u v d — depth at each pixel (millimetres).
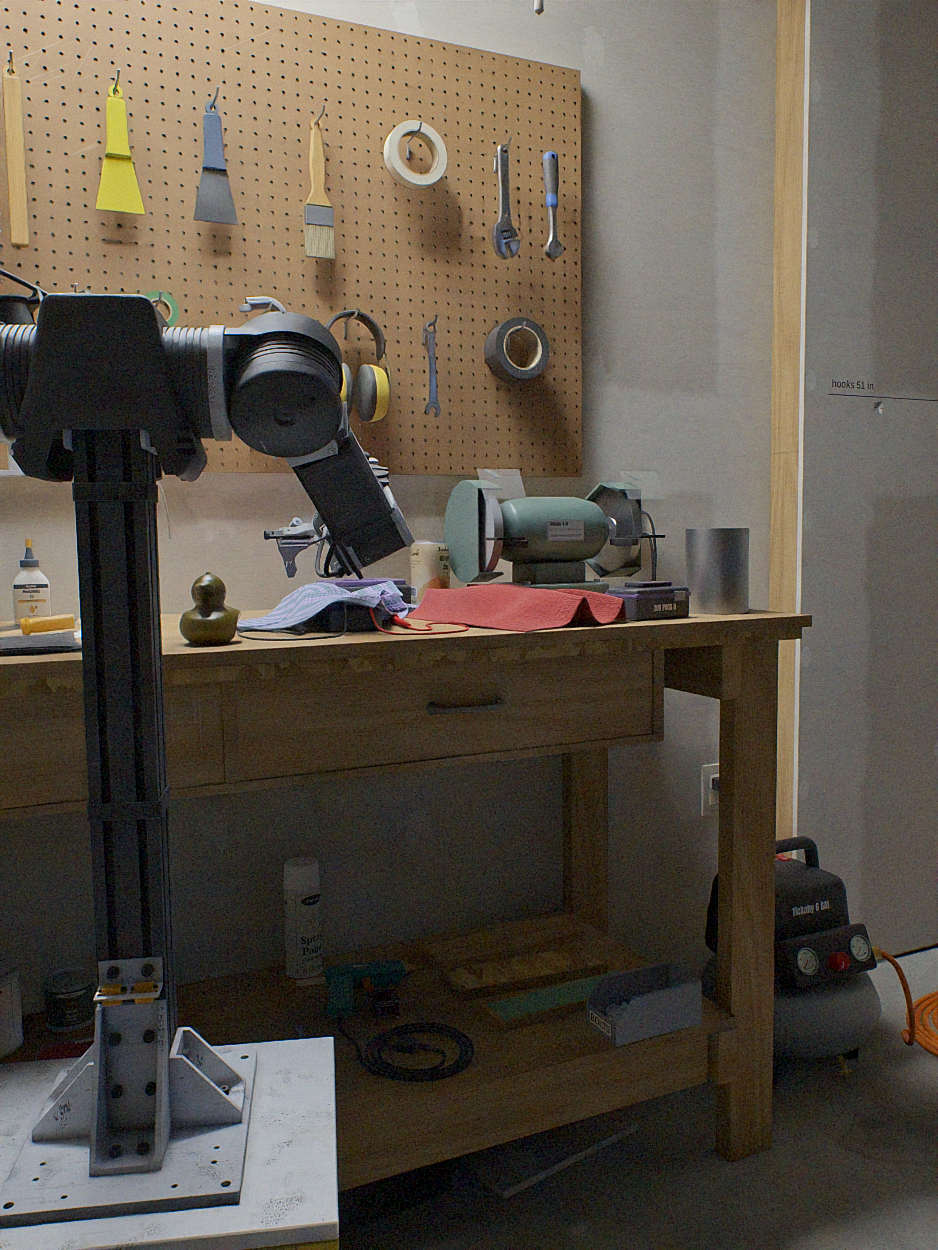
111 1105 950
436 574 1729
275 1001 1722
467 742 1412
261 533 1846
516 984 1748
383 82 1854
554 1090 1530
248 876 1884
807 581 2273
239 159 1755
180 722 1242
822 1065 1997
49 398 871
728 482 2288
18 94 1569
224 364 910
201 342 903
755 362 2295
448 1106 1455
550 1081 1526
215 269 1752
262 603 1857
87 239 1686
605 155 2091
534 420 2038
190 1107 967
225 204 1729
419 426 1934
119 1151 914
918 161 2321
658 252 2164
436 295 1929
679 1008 1604
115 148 1646
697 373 2230
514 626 1433
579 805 2101
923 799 2484
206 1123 970
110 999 919
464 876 2077
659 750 2262
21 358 872
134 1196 867
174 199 1715
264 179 1776
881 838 2432
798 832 2317
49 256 1640
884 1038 2099
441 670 1387
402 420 1918
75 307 868
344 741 1335
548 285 2028
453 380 1956
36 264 1633
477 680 1411
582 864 2115
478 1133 1479
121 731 928
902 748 2440
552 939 1929
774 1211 1573
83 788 1200
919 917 2509
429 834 2036
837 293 2248
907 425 2368
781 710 2340
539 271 2018
